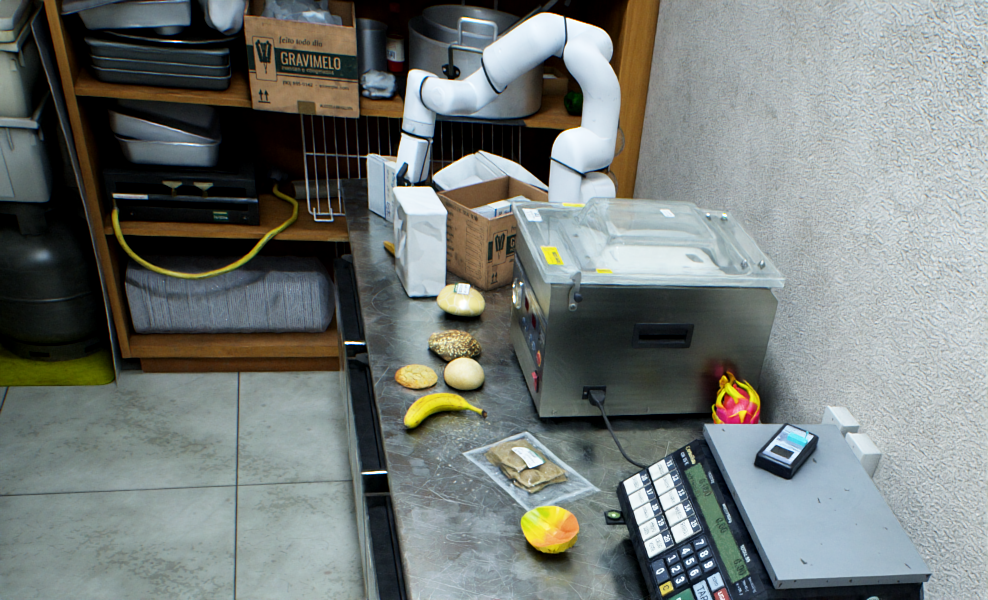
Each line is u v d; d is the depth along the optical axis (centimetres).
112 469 281.4
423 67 288.3
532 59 218.7
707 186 267.2
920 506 183.6
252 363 328.6
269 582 257.5
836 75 200.0
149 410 305.2
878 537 158.4
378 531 185.3
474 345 221.9
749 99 238.7
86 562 252.4
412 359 218.1
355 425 205.7
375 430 205.8
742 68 241.0
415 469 188.1
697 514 165.0
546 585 169.2
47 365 313.7
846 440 198.5
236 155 303.9
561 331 193.3
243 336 325.6
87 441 289.0
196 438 298.4
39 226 294.1
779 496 162.7
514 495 186.9
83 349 318.9
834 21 199.1
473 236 242.3
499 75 221.8
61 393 304.5
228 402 315.1
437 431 198.8
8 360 312.3
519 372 221.3
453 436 198.3
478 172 286.8
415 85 229.1
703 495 167.0
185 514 272.1
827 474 170.0
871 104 188.8
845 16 195.1
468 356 220.6
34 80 282.8
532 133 348.3
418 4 312.0
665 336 203.4
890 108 182.9
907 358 183.9
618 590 171.3
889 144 184.1
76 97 263.7
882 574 151.2
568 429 207.0
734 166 249.8
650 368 205.1
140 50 263.8
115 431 294.6
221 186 292.6
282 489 286.8
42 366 312.9
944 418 174.5
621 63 297.8
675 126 286.1
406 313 233.4
